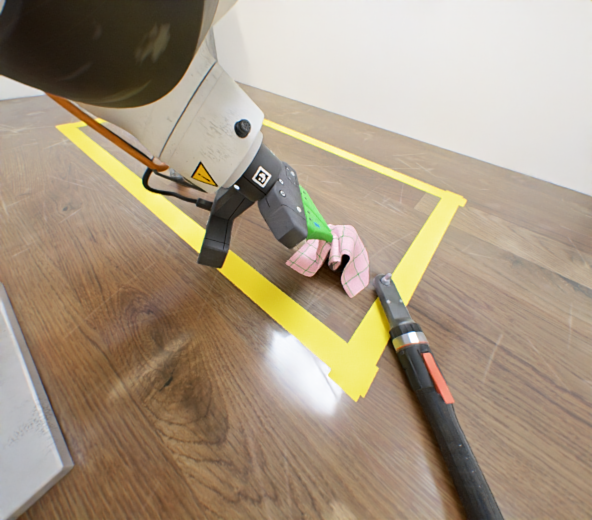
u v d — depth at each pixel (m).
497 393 0.237
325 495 0.178
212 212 0.233
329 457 0.193
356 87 0.758
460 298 0.316
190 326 0.262
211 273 0.315
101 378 0.221
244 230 0.379
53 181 0.435
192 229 0.371
